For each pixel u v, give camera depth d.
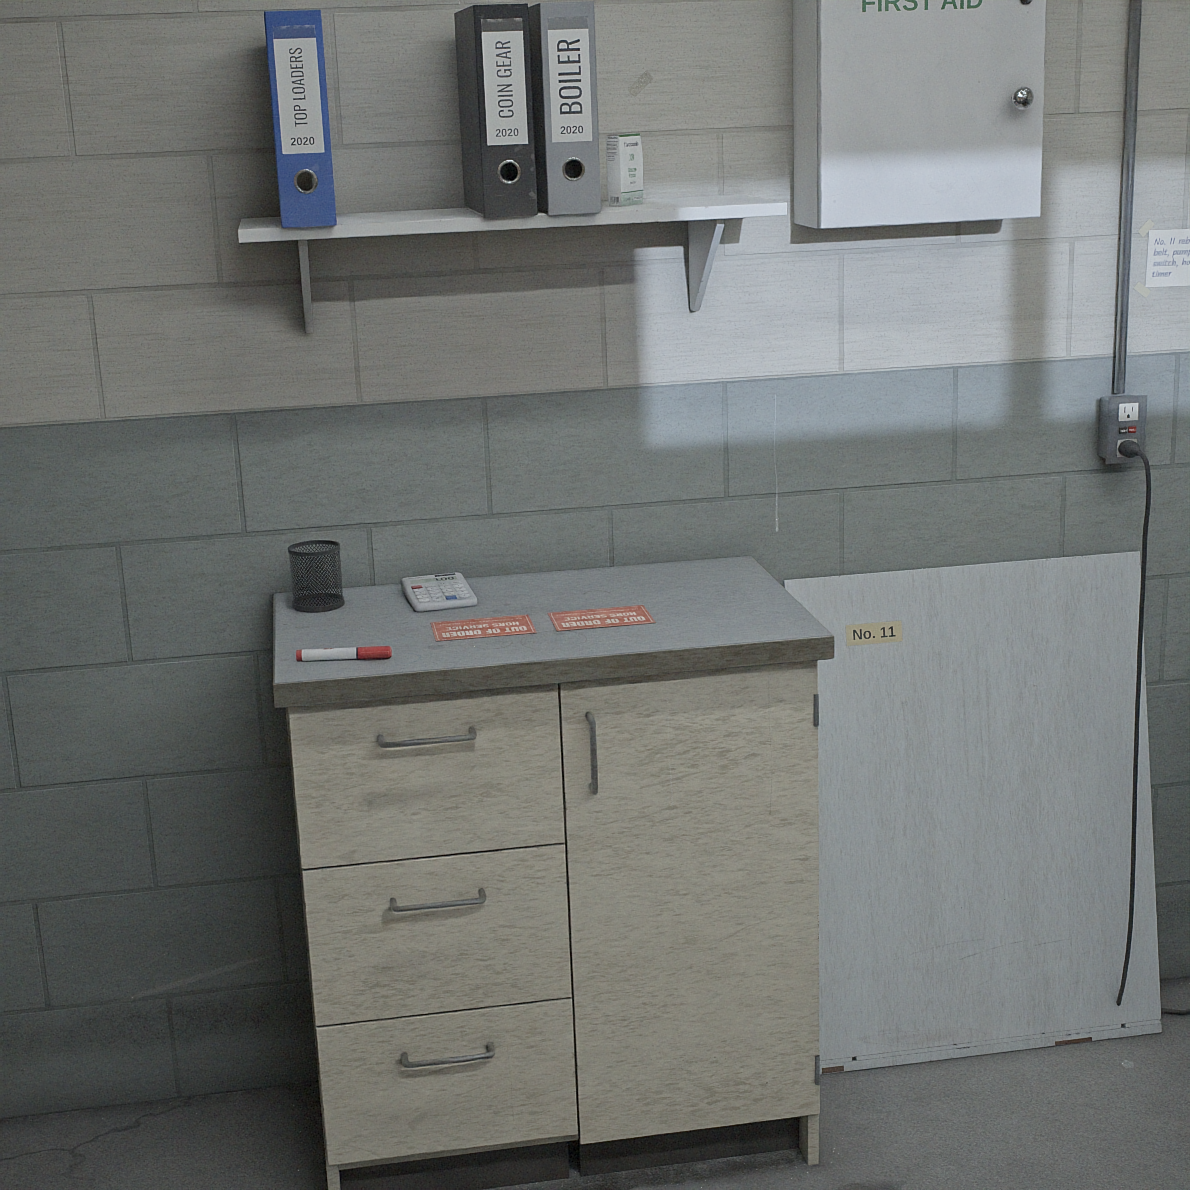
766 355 2.982
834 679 3.108
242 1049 3.154
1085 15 2.921
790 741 2.672
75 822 2.996
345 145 2.783
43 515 2.855
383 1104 2.718
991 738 3.159
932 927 3.166
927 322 3.013
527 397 2.934
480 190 2.599
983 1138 2.947
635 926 2.709
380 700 2.549
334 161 2.786
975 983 3.185
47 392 2.806
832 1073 3.157
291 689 2.496
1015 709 3.163
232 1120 3.084
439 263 2.854
